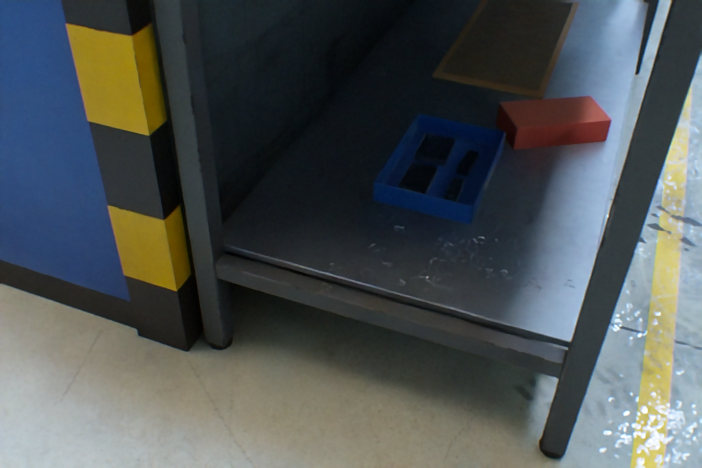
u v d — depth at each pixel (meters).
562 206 1.320
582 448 1.189
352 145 1.460
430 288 1.151
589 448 1.189
